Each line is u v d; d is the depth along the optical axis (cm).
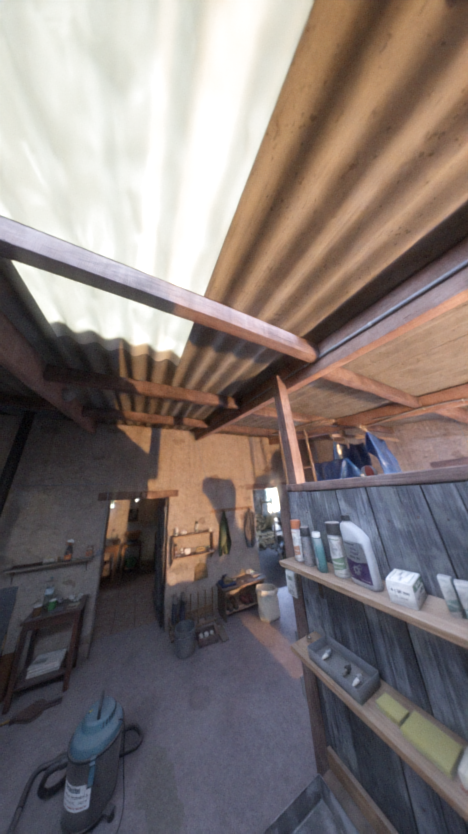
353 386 166.5
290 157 53.5
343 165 55.1
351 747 68.1
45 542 251.1
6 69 40.6
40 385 143.7
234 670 203.5
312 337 129.1
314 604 89.8
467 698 46.3
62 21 35.6
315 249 73.9
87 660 226.3
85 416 249.8
